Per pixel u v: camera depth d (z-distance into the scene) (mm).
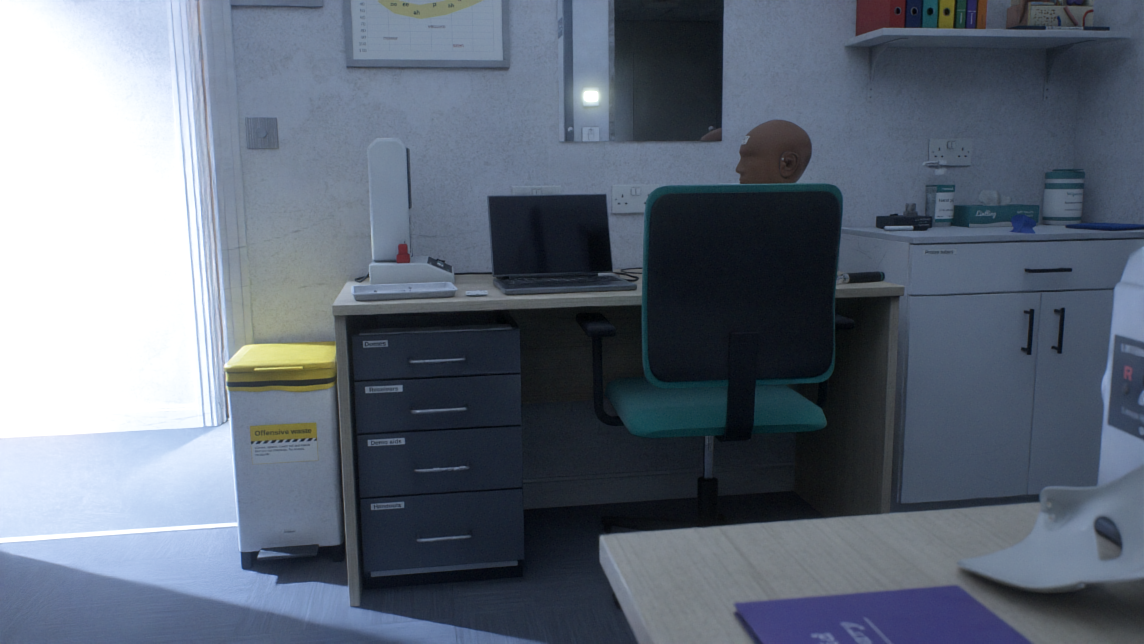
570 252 2519
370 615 2221
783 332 2073
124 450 3589
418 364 2230
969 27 2703
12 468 3382
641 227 2844
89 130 3672
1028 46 2908
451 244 2759
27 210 3681
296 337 2729
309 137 2648
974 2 2693
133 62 3659
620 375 2812
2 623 2203
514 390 2278
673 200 1974
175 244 3790
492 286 2442
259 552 2436
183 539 2700
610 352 2796
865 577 676
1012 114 2981
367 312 2142
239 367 2386
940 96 2932
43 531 2774
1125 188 2823
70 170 3683
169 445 3648
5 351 3750
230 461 3434
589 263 2525
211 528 2782
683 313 2047
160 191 3749
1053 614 617
